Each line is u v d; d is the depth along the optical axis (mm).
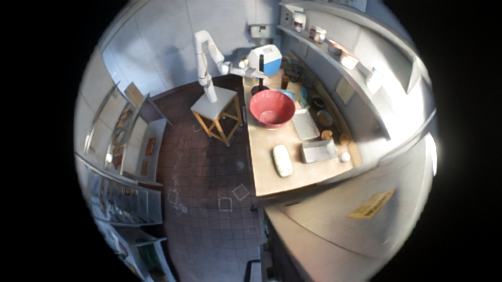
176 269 523
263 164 634
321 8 341
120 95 822
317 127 752
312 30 562
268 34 1309
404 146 195
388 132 205
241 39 1680
